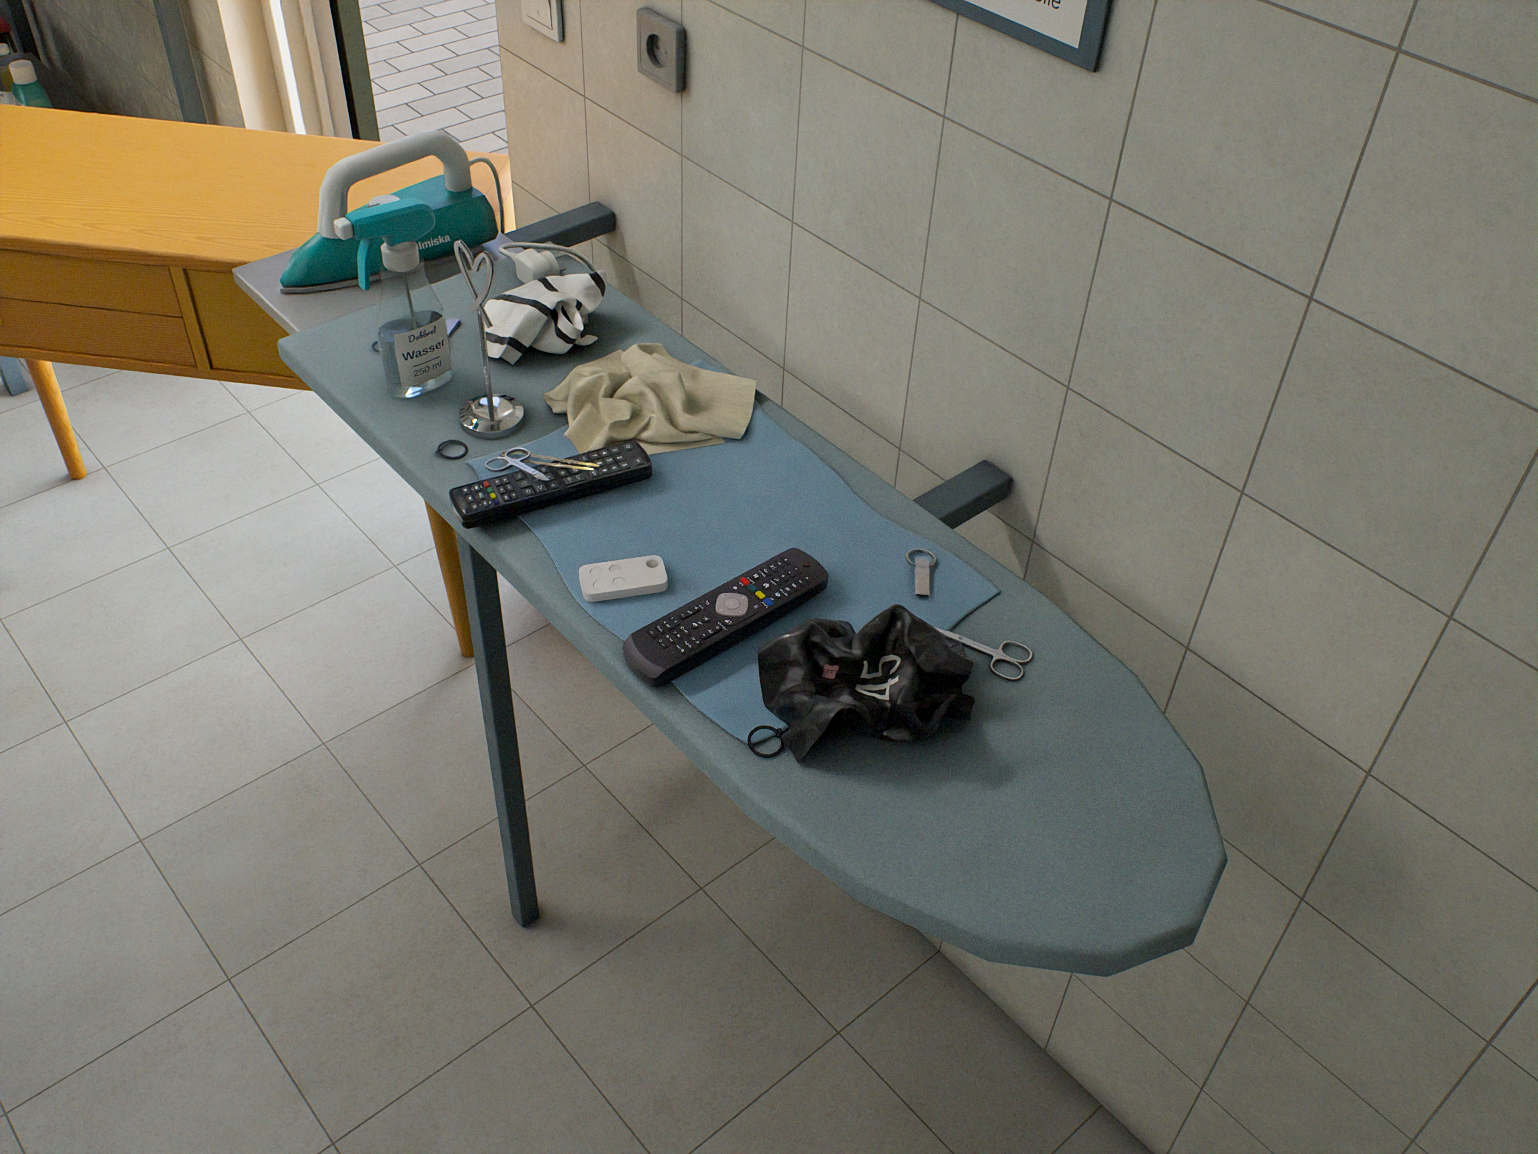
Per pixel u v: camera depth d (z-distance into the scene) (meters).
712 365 1.508
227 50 2.656
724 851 2.116
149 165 2.080
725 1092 1.833
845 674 1.154
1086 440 1.345
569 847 2.110
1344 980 1.388
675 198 1.708
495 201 2.056
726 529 1.308
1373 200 1.018
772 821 1.076
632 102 1.692
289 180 2.064
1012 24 1.194
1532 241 0.943
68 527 2.594
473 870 2.072
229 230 1.950
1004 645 1.212
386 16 4.445
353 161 1.560
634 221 1.803
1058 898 1.021
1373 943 1.335
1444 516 1.083
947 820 1.070
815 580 1.229
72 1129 1.760
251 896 2.023
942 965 1.986
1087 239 1.239
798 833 1.060
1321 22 0.991
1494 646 1.097
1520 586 1.058
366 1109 1.795
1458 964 1.265
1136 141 1.155
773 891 2.067
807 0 1.383
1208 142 1.103
